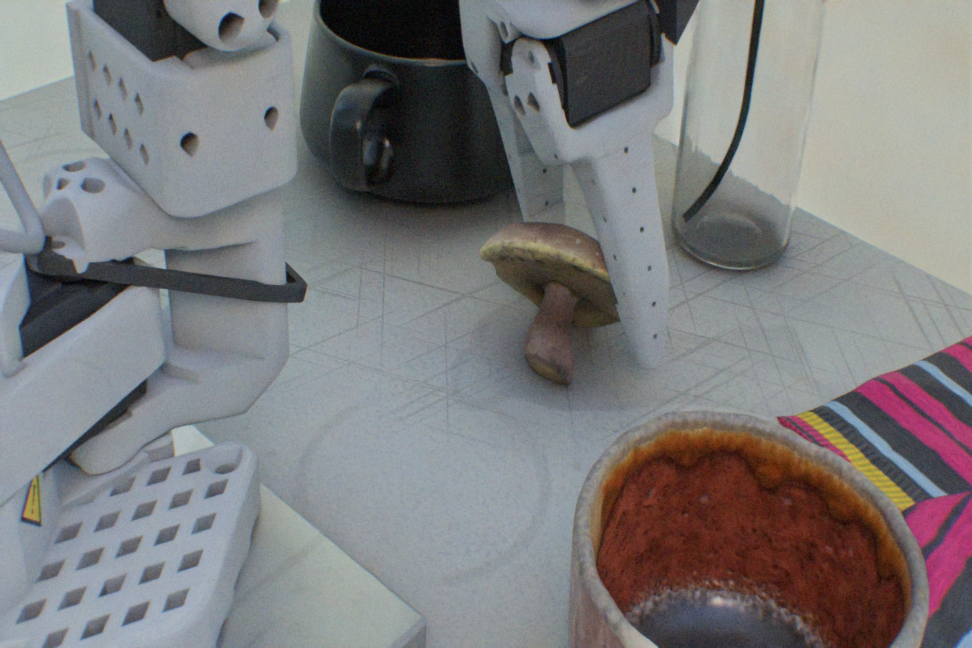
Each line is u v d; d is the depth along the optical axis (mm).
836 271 456
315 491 353
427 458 366
